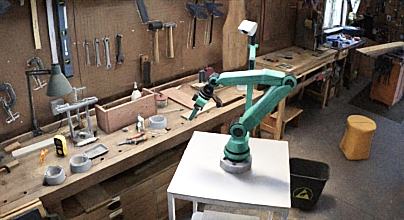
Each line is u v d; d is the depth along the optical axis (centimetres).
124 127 198.5
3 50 154.6
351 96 471.7
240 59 309.5
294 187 241.9
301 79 436.9
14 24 154.2
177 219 243.4
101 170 159.4
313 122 391.5
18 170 152.9
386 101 427.7
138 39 222.7
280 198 138.2
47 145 174.5
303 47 385.9
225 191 143.4
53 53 177.8
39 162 161.1
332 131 370.5
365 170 296.1
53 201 142.6
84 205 166.3
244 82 138.4
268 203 135.4
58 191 143.3
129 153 173.0
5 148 166.9
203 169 158.6
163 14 230.4
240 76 137.6
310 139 354.0
